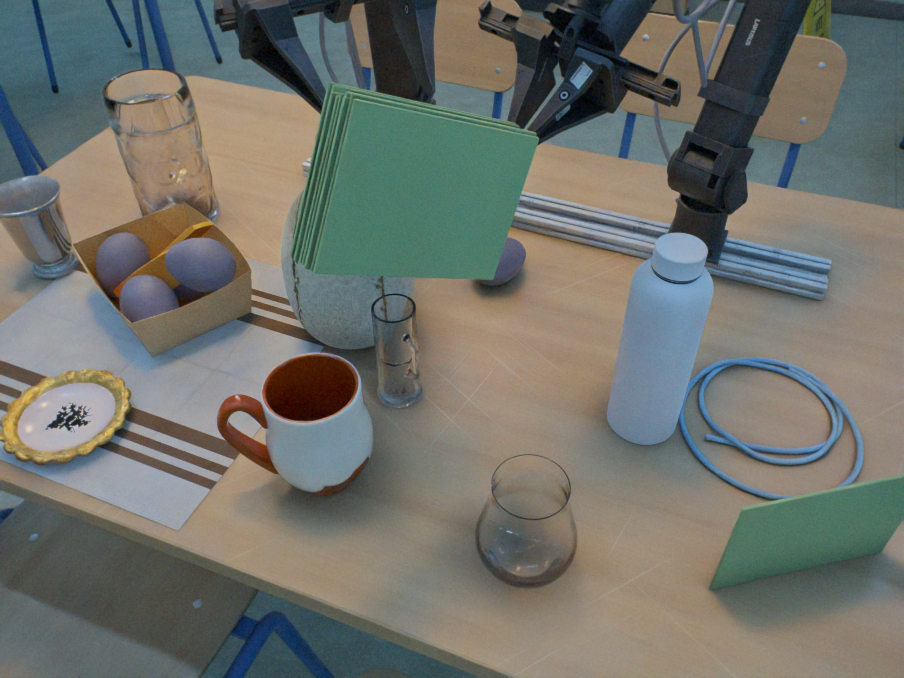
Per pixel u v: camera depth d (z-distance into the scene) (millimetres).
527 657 633
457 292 961
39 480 764
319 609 680
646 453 780
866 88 2970
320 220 496
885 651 636
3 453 787
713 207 928
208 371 866
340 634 1444
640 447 785
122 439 798
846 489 606
